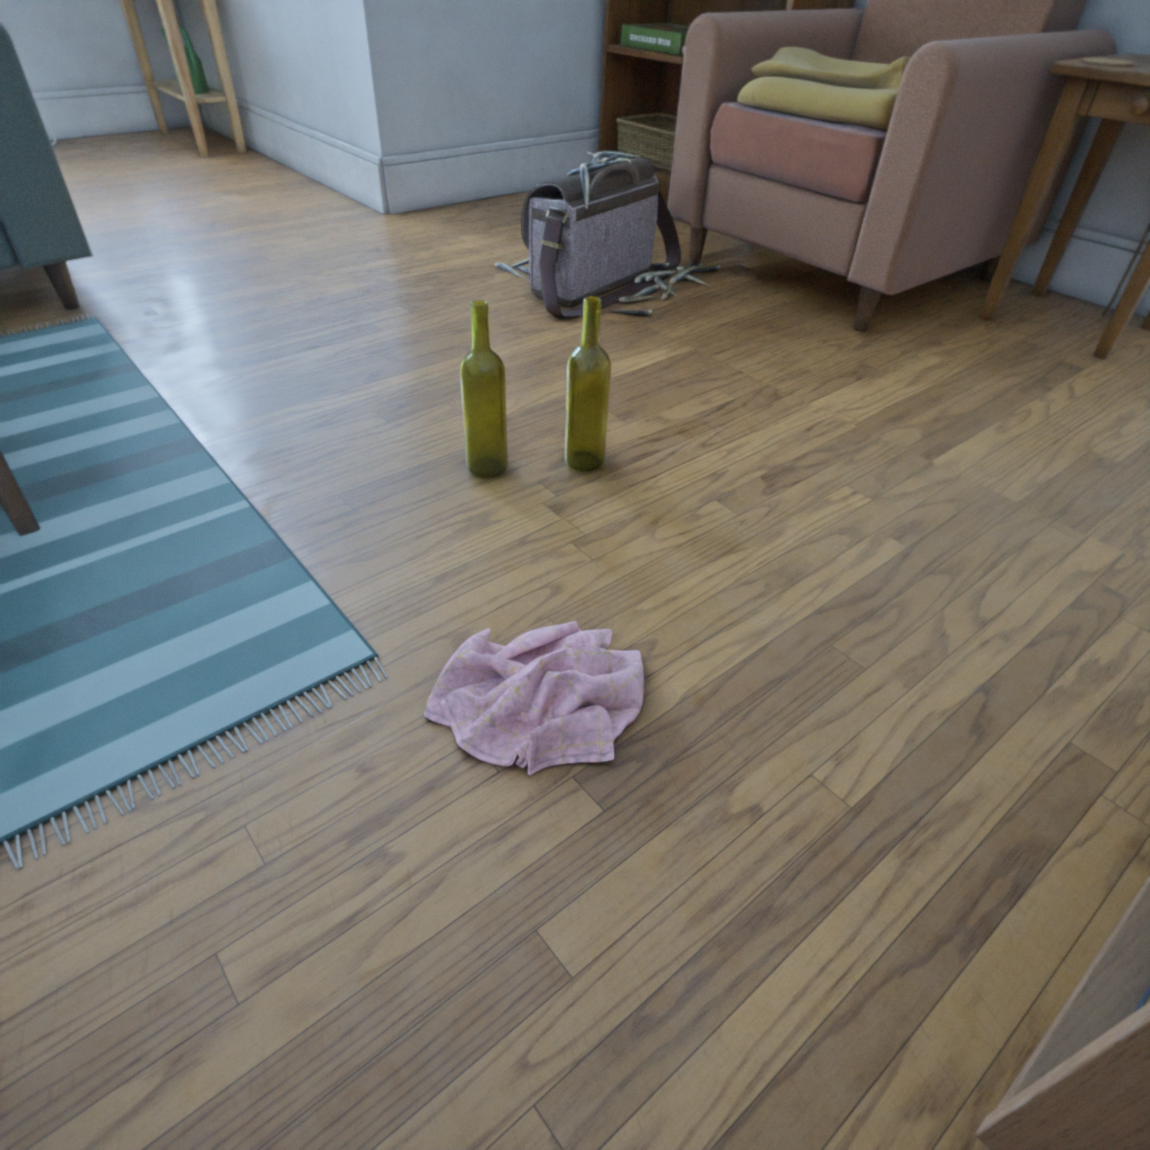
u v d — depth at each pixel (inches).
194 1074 24.78
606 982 27.36
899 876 30.83
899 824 32.66
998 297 75.84
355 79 92.43
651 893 29.96
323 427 56.78
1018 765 35.22
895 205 64.44
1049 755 35.72
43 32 118.33
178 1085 24.54
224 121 129.38
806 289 82.60
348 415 58.28
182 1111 24.01
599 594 43.41
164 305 73.59
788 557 46.57
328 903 29.24
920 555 47.14
